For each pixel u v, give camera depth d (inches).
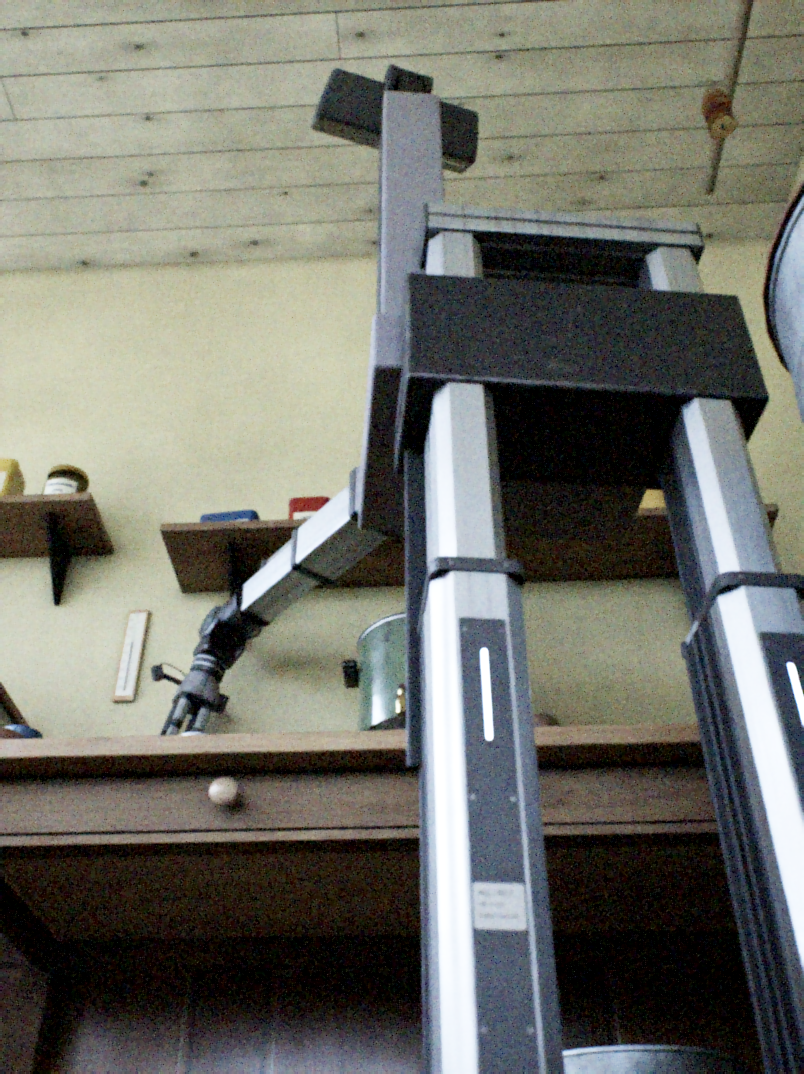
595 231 49.17
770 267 36.74
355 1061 60.40
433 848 31.61
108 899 56.35
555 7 87.12
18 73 91.60
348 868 52.93
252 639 78.46
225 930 60.07
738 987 61.73
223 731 73.87
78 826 48.24
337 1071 60.13
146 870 53.21
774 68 91.08
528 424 44.21
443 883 29.94
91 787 49.40
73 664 77.96
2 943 65.62
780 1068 30.33
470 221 48.86
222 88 92.61
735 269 101.52
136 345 99.44
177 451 90.70
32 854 48.75
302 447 90.19
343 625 78.78
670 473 44.20
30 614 80.96
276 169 98.72
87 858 52.03
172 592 81.51
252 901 56.52
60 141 96.57
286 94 93.02
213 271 105.69
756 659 34.98
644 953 60.23
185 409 93.81
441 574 36.27
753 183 99.73
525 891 29.35
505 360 43.14
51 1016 60.65
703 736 37.80
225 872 53.38
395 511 52.81
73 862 52.43
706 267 101.94
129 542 84.80
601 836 47.01
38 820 48.52
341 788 48.69
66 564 83.21
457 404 41.64
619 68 91.11
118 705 75.61
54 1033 62.21
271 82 92.17
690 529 41.28
